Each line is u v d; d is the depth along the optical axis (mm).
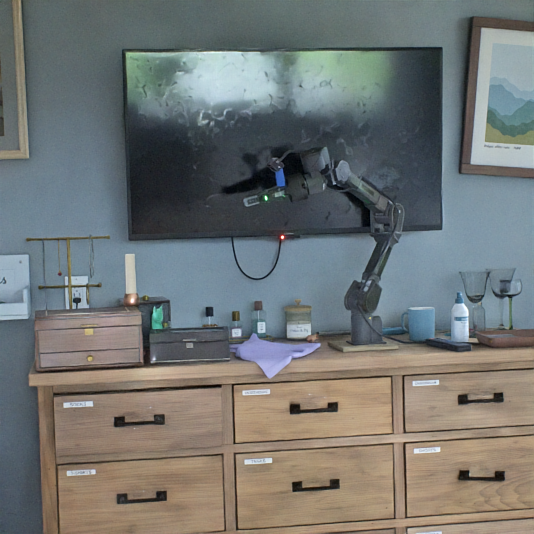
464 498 3090
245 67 3225
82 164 3364
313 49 3250
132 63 3173
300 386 3001
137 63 3176
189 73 3202
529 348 3072
